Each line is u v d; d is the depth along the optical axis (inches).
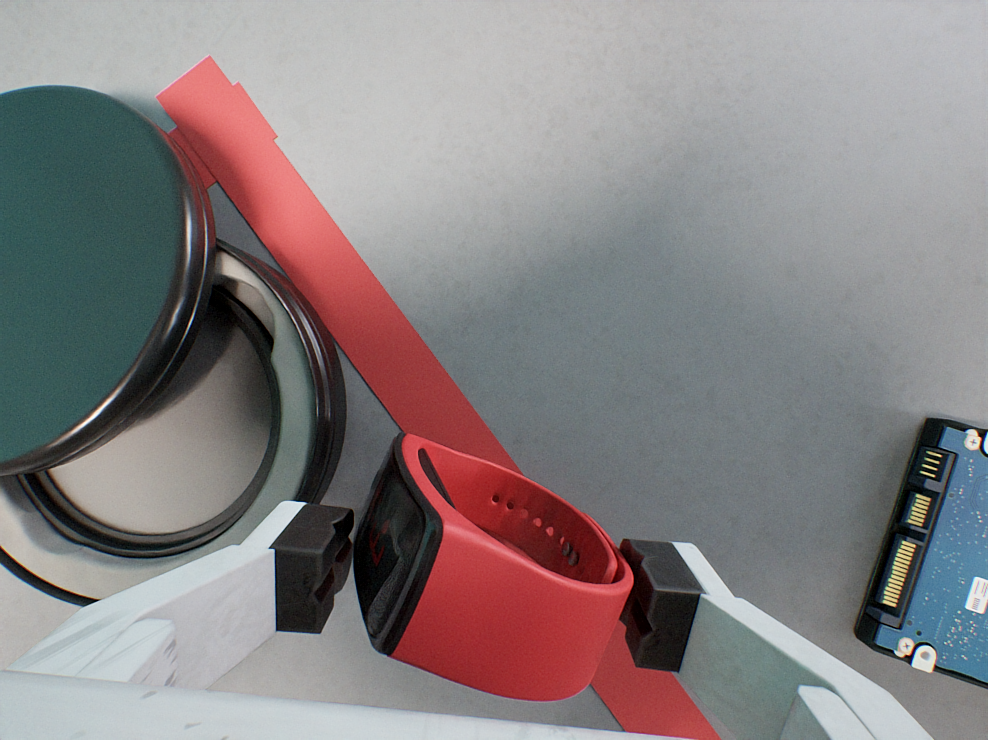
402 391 4.86
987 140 4.74
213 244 4.13
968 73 4.75
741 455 4.77
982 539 4.45
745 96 4.81
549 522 4.49
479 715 4.82
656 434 4.80
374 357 4.87
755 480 4.77
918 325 4.74
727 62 4.82
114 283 3.82
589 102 4.85
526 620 2.35
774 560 4.75
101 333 3.76
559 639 2.41
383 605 2.47
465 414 4.84
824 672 2.25
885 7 4.78
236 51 4.96
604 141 4.84
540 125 4.86
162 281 3.76
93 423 3.69
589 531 3.90
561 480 4.82
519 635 2.35
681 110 4.82
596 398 4.82
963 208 4.74
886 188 4.76
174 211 3.86
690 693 4.76
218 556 2.64
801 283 4.77
